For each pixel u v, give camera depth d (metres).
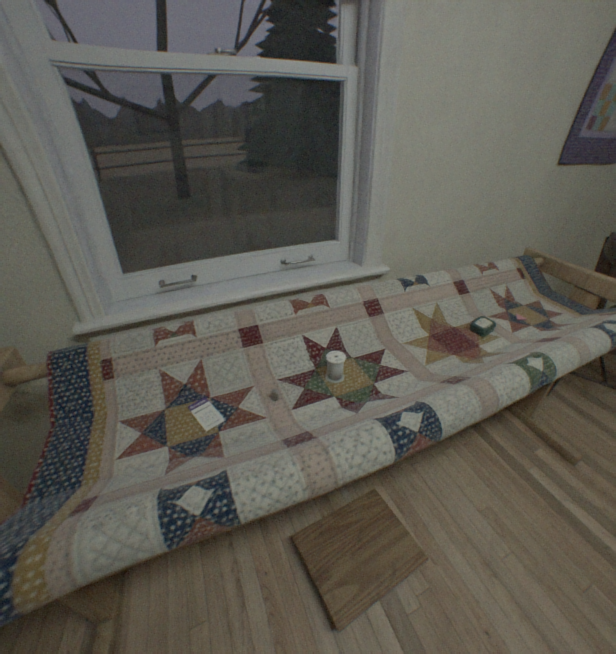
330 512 1.154
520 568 0.968
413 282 0.971
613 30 1.016
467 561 0.991
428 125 0.922
